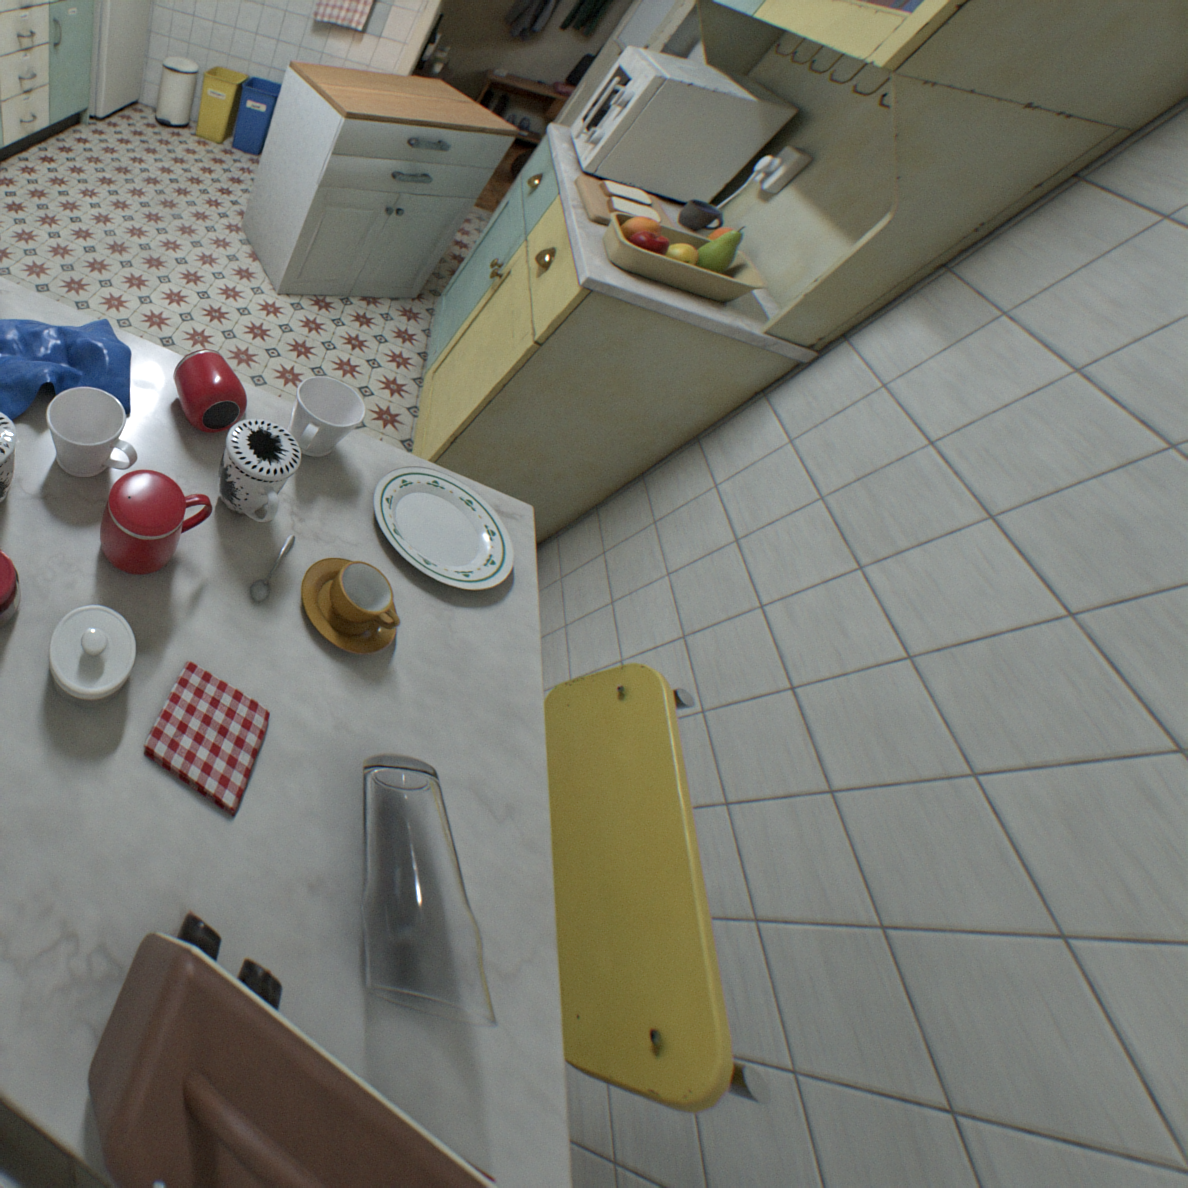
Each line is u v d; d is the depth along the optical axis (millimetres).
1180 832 480
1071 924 510
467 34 4461
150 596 597
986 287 805
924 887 606
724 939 758
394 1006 406
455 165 2111
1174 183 664
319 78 2134
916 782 648
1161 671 524
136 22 3411
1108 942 489
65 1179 394
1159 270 644
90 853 440
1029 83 730
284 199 2360
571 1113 844
